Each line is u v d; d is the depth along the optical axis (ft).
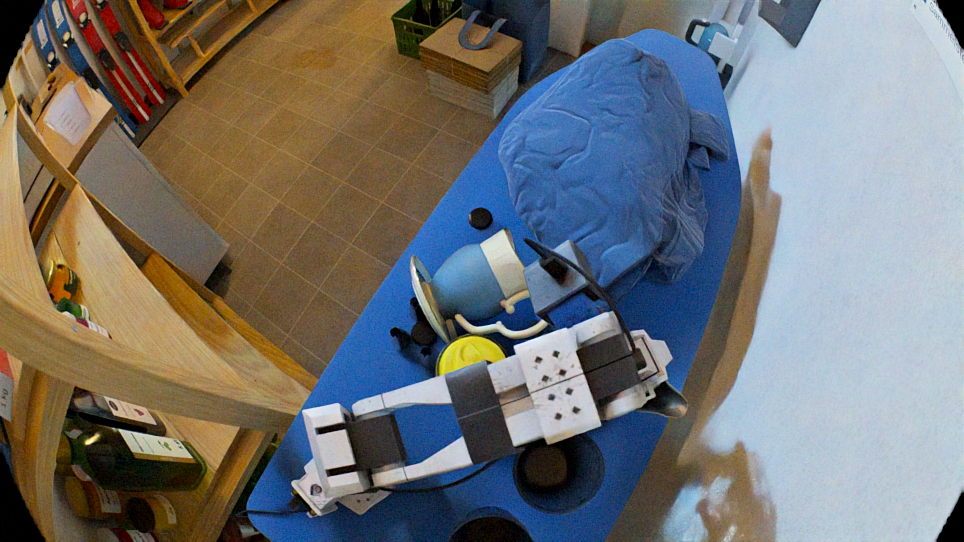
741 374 1.494
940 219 0.552
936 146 0.583
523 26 5.072
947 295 0.475
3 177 0.671
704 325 1.653
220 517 1.413
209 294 4.301
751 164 2.662
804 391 0.988
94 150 2.297
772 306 1.493
